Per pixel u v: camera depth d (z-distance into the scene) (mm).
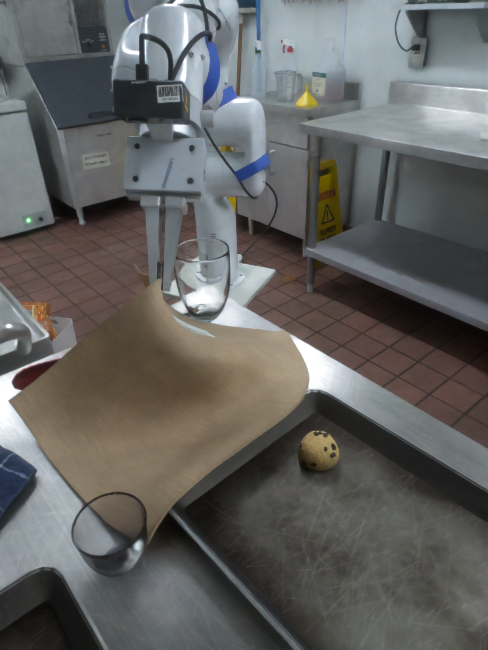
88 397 597
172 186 538
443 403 1920
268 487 518
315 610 412
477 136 1910
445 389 1989
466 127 2050
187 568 447
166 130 514
